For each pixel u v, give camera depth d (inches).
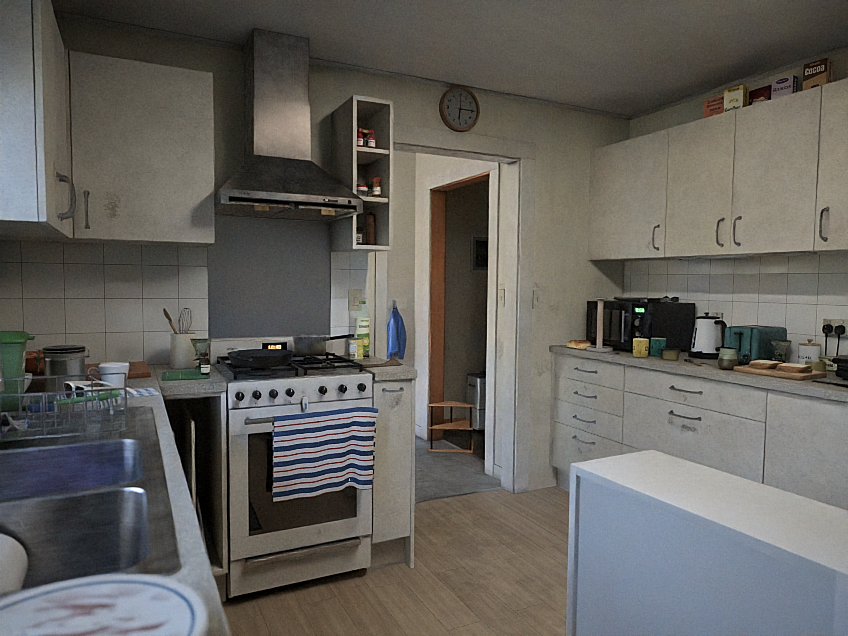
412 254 197.96
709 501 57.93
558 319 147.73
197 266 109.05
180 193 95.34
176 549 33.20
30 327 98.06
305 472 93.27
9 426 54.87
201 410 110.43
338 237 116.12
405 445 104.31
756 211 109.87
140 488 42.99
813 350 108.21
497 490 146.74
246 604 93.83
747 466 100.91
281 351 102.64
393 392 100.84
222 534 91.47
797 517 54.15
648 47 109.04
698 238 121.14
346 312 122.47
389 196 111.56
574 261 148.90
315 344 109.84
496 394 155.61
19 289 97.07
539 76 124.90
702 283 135.29
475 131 133.91
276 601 94.80
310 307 119.09
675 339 132.90
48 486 53.28
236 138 111.05
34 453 52.82
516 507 135.73
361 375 99.59
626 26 100.28
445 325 205.21
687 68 119.38
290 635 85.74
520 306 141.48
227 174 110.72
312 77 116.73
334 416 94.84
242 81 110.92
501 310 152.80
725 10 94.07
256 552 93.20
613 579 64.88
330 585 99.98
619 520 63.94
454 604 94.48
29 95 62.70
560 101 141.83
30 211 63.35
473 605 94.25
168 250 106.71
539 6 93.39
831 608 45.21
